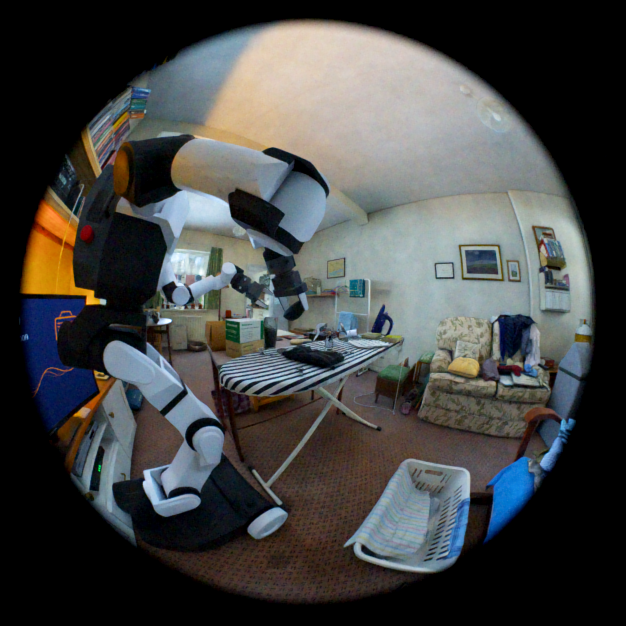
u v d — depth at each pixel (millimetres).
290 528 295
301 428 1132
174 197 221
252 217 159
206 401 1300
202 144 108
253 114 680
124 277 183
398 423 1097
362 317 2633
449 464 484
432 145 735
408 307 2042
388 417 1211
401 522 202
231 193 145
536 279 520
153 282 254
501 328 833
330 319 3170
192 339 3086
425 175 1210
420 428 958
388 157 1139
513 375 507
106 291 155
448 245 1532
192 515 177
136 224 173
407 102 379
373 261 2457
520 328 622
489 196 864
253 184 138
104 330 173
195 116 490
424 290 1855
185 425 318
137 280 210
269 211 159
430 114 392
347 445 924
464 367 859
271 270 454
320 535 256
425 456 647
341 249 2950
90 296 386
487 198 901
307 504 451
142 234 192
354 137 969
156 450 508
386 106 504
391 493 335
